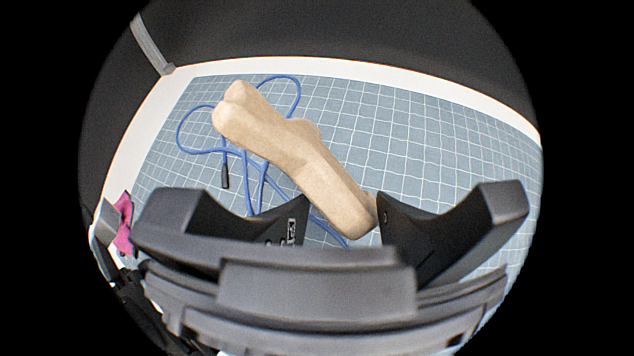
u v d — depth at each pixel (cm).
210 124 44.1
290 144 10.7
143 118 53.5
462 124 34.2
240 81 11.0
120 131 51.0
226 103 7.9
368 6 30.9
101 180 44.2
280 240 8.9
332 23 37.5
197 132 43.9
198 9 37.1
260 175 34.7
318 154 12.4
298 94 42.0
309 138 13.1
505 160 29.0
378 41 38.3
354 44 41.2
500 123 32.5
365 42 39.7
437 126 34.9
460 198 28.7
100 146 41.9
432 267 5.3
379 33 36.2
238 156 38.8
